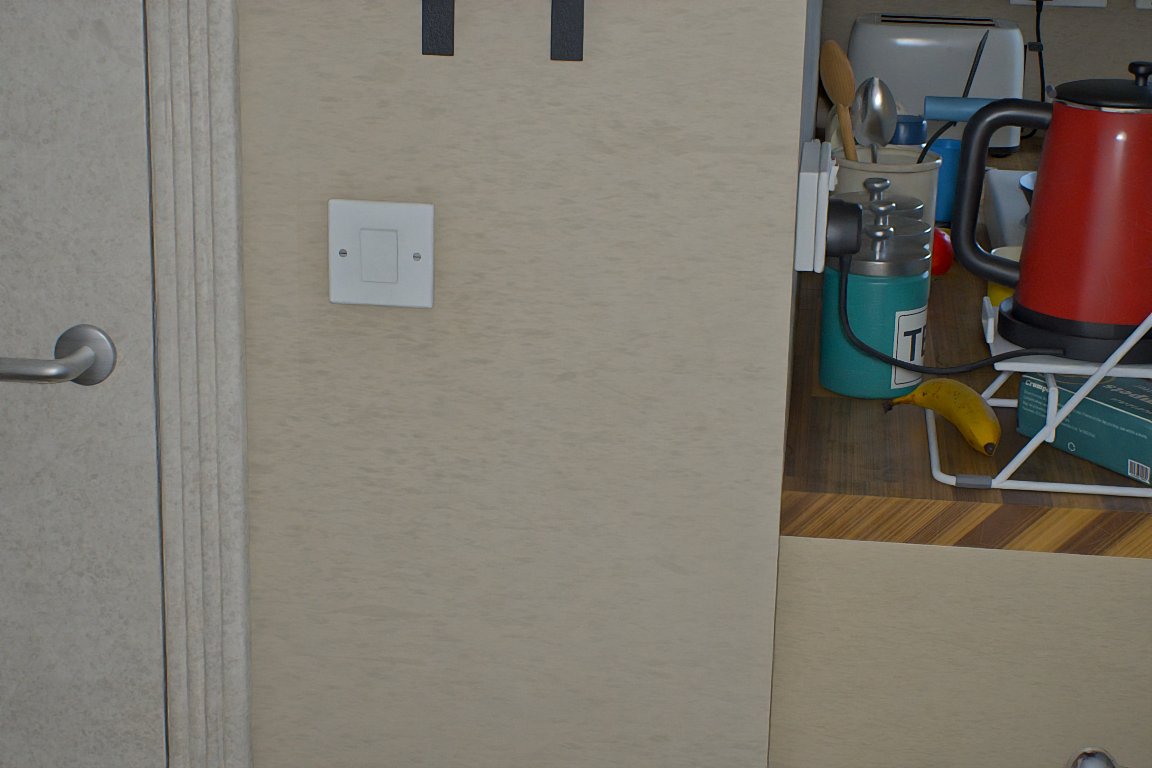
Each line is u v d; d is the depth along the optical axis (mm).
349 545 1901
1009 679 1919
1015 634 1907
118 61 1808
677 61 1755
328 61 1786
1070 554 1882
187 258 1830
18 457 1915
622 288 1811
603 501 1864
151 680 1959
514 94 1776
